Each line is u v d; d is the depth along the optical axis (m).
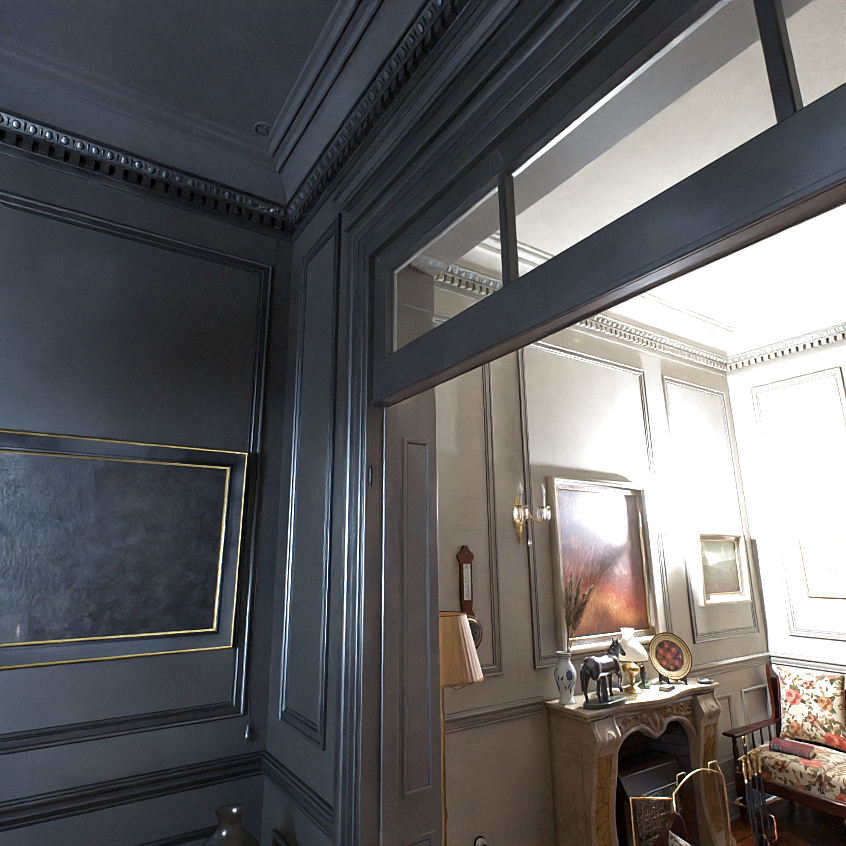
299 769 2.175
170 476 2.480
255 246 2.986
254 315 2.900
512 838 3.096
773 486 5.039
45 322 2.369
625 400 4.524
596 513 4.022
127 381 2.498
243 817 2.390
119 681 2.248
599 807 3.120
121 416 2.455
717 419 5.262
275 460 2.799
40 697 2.101
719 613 4.625
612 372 4.507
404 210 2.013
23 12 2.180
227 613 2.491
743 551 4.916
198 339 2.713
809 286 4.476
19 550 2.140
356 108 2.373
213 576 2.508
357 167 2.243
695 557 4.557
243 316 2.866
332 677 2.040
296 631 2.374
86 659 2.167
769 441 5.116
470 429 3.550
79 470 2.293
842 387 4.672
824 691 4.299
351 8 2.117
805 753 3.978
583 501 3.973
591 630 3.749
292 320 2.954
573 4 1.361
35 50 2.326
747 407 5.321
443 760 2.560
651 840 3.270
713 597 4.575
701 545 4.649
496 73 1.597
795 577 4.799
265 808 2.410
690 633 4.356
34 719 2.078
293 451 2.659
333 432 2.296
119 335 2.519
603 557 3.966
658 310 4.758
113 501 2.342
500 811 3.090
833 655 4.501
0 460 2.155
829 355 4.798
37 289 2.378
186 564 2.455
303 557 2.414
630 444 4.439
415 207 1.946
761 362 5.257
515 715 3.268
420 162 1.911
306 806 2.047
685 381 5.057
